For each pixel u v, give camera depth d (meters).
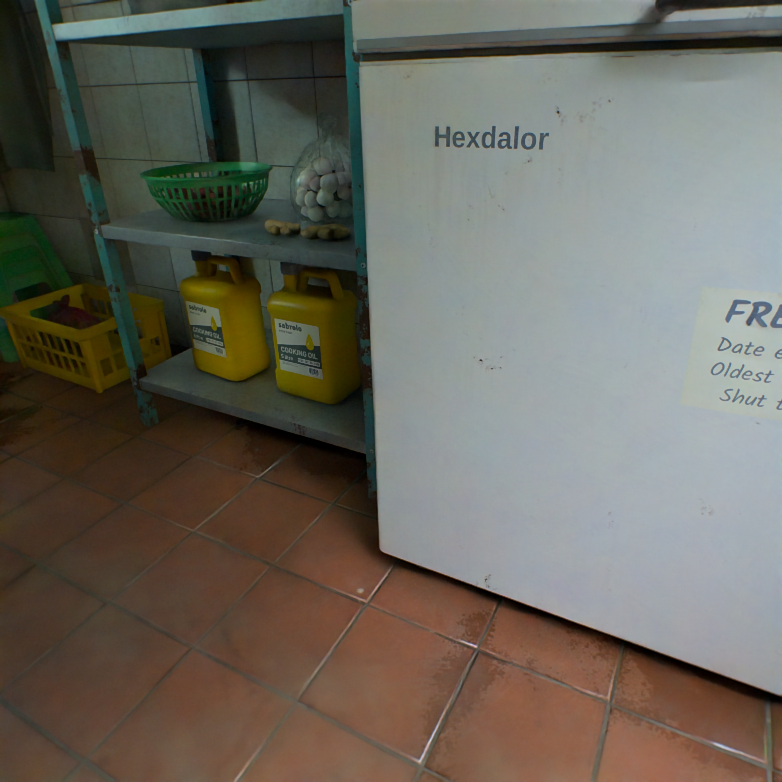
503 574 0.910
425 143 0.678
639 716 0.800
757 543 0.693
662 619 0.804
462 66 0.623
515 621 0.945
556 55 0.580
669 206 0.587
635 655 0.884
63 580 1.043
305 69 1.348
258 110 1.454
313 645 0.912
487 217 0.681
